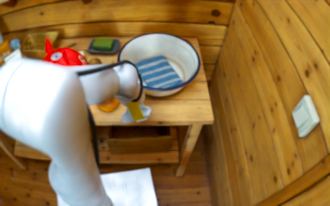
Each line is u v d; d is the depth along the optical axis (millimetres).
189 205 1378
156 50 1060
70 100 208
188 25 1134
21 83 189
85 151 282
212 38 1208
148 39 1020
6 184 1274
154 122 889
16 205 1199
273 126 725
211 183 1439
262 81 806
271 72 738
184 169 1387
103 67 371
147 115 671
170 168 1519
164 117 894
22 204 1219
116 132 1367
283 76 663
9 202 1194
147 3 1019
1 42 946
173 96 957
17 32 1039
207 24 1137
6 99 185
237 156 1034
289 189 586
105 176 884
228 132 1165
